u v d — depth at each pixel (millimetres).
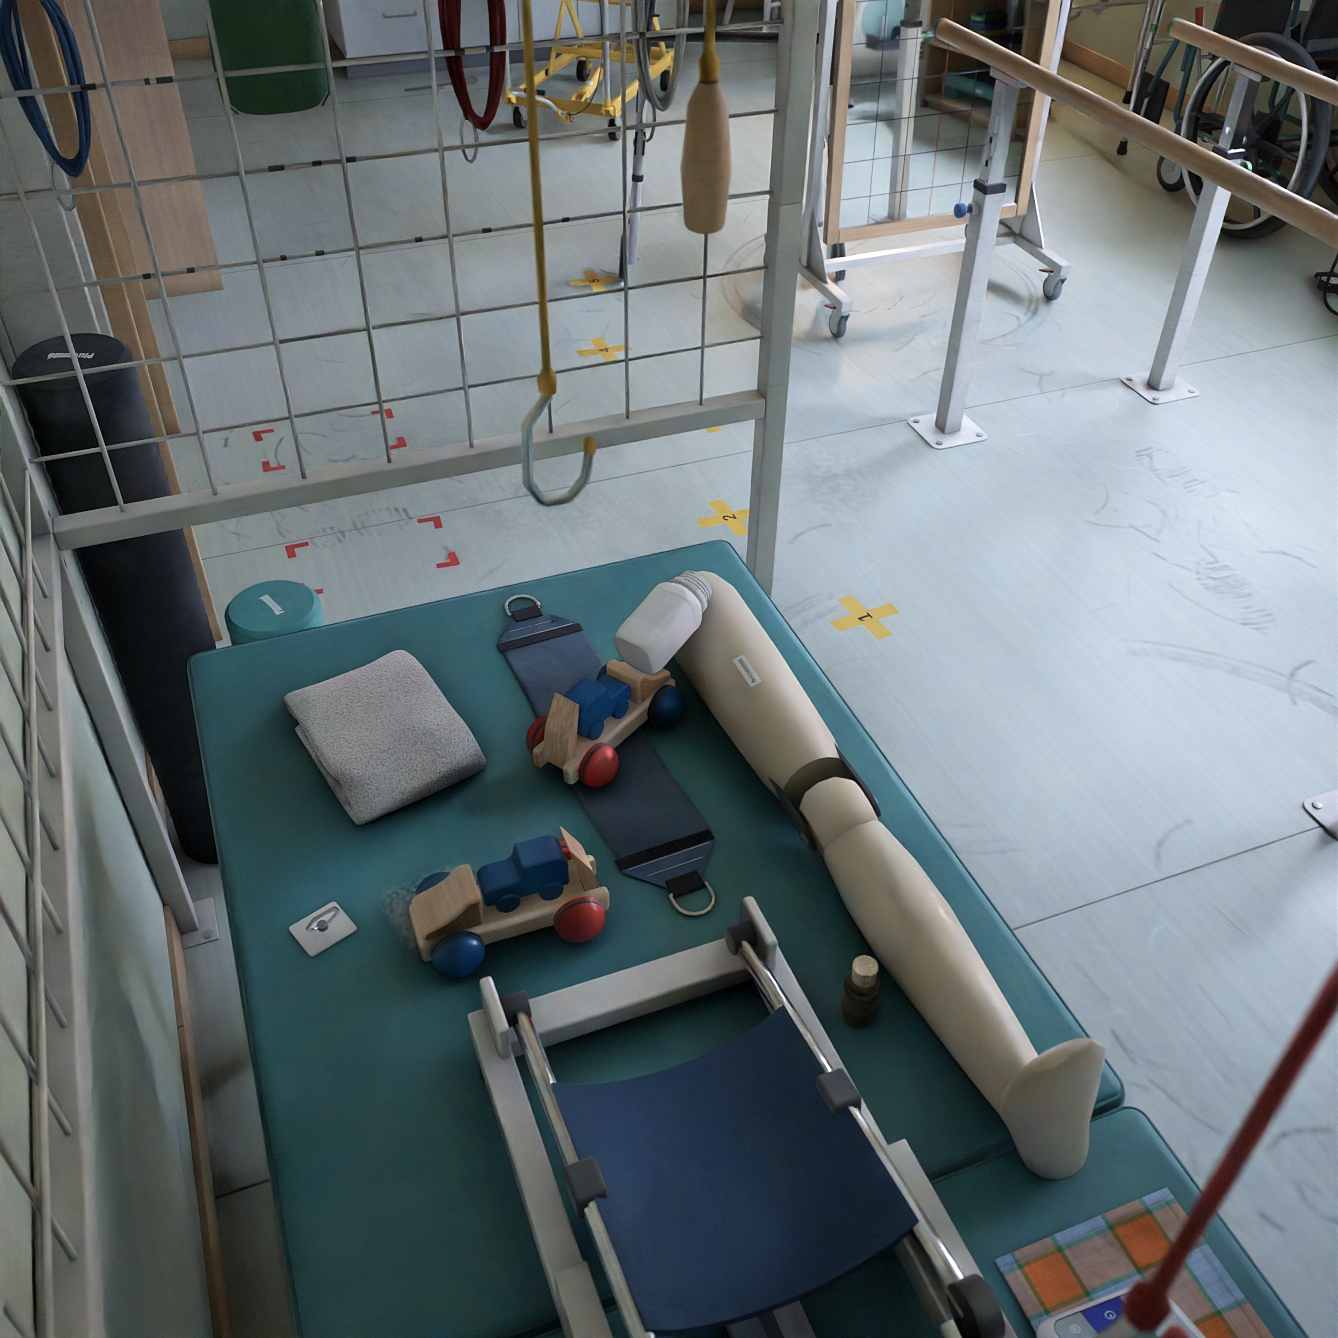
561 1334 1006
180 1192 1529
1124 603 2738
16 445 1462
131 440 1655
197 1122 1727
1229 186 2198
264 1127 1136
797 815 1337
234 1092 1840
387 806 1394
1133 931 2081
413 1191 1089
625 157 1533
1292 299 3892
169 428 3184
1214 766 2370
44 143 1317
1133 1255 1055
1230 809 2288
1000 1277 1042
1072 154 4821
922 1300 1008
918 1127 1141
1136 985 2001
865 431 3264
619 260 3848
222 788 1440
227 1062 1876
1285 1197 1744
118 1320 1088
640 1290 903
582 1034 1188
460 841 1386
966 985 1165
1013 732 2431
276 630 1921
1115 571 2825
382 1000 1233
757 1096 1069
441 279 3909
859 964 1185
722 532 2916
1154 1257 1054
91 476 1652
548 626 1661
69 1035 1022
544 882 1257
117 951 1508
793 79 1534
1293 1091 1866
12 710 1265
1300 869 2185
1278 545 2910
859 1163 988
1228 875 2173
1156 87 4512
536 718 1532
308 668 1597
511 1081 1116
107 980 1405
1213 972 2022
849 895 1272
